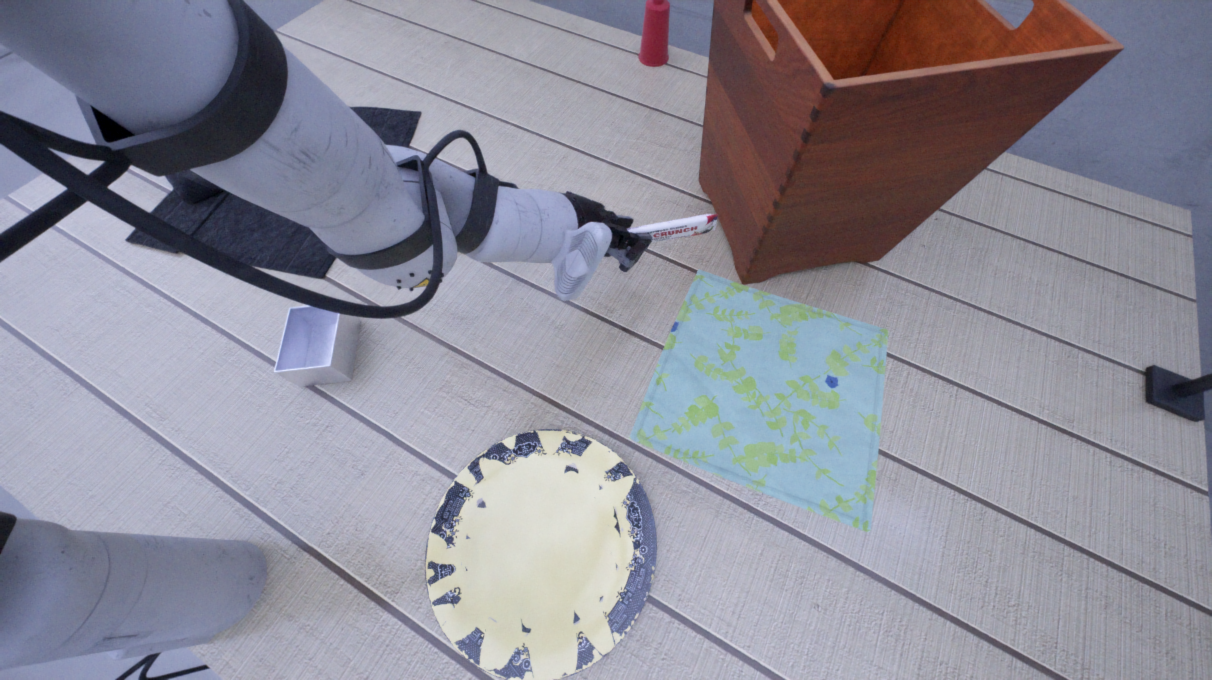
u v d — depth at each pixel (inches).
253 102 6.50
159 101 6.09
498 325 24.99
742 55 19.56
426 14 39.56
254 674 17.61
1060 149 38.48
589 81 35.28
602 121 33.07
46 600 11.89
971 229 28.49
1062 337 24.90
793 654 18.04
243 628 18.32
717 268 26.92
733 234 25.88
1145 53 31.67
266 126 6.83
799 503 20.69
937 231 28.39
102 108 6.15
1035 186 30.29
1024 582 19.29
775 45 23.45
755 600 18.91
